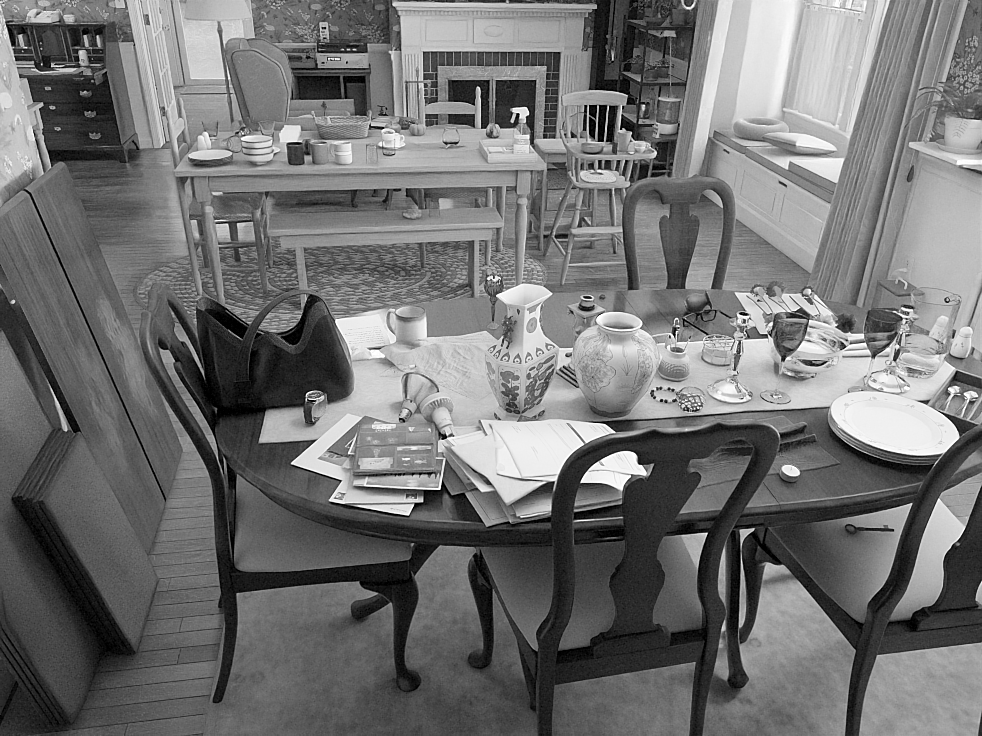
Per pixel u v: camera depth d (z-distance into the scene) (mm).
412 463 1597
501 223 4098
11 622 1781
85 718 1977
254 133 4131
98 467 2181
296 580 1848
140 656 2149
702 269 4796
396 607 1913
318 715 1990
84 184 6098
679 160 6075
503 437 1610
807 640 2240
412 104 6815
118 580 2145
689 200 2680
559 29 6706
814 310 2409
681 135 6023
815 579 1823
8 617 1774
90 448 2226
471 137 4479
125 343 2626
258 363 1781
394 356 2033
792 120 5964
